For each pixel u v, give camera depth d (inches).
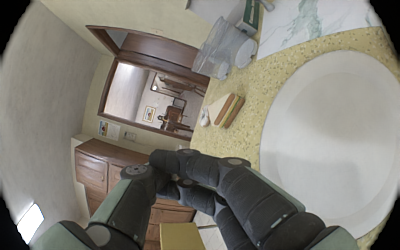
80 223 49.26
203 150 17.64
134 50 63.54
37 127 22.14
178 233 19.30
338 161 2.78
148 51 66.19
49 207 22.53
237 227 2.12
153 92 246.05
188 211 69.32
